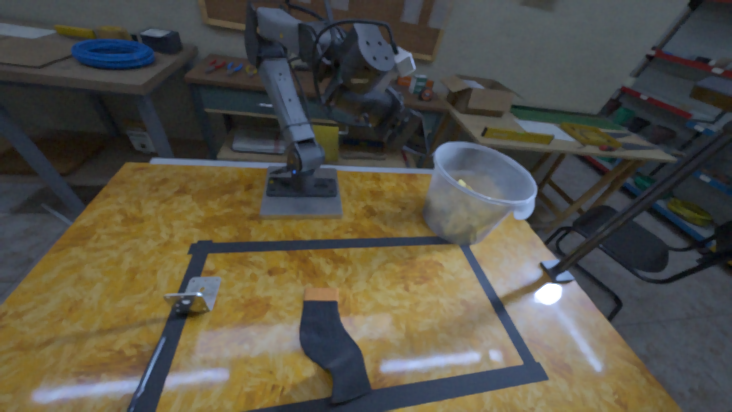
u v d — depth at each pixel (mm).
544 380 464
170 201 619
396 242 646
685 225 2239
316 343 441
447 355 467
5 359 361
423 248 647
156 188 641
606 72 1754
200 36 1301
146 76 961
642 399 469
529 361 484
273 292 498
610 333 559
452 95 1522
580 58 1660
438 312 526
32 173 1203
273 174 732
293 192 676
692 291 1820
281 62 579
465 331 506
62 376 358
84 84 878
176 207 608
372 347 455
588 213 1477
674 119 2586
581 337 540
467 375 448
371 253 607
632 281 1790
